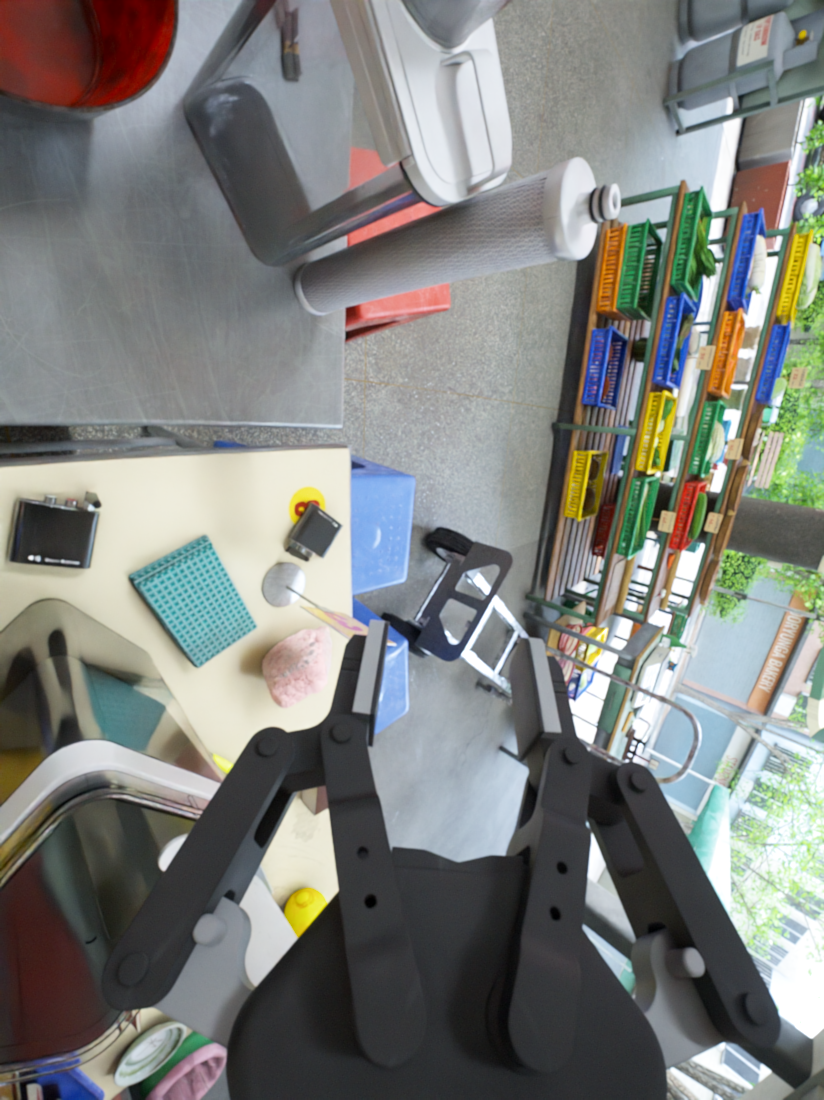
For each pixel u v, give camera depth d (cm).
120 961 6.5
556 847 8.5
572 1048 5.9
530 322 185.1
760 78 197.4
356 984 6.3
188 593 37.2
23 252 24.0
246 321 35.8
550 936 7.3
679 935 8.1
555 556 246.1
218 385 35.8
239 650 45.2
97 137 24.6
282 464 42.8
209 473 37.6
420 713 211.8
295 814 59.6
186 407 34.4
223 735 46.6
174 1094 113.9
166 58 19.8
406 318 86.9
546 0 134.0
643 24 184.4
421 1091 5.9
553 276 188.2
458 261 26.1
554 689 12.9
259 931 46.2
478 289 154.3
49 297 25.7
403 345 136.4
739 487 217.9
